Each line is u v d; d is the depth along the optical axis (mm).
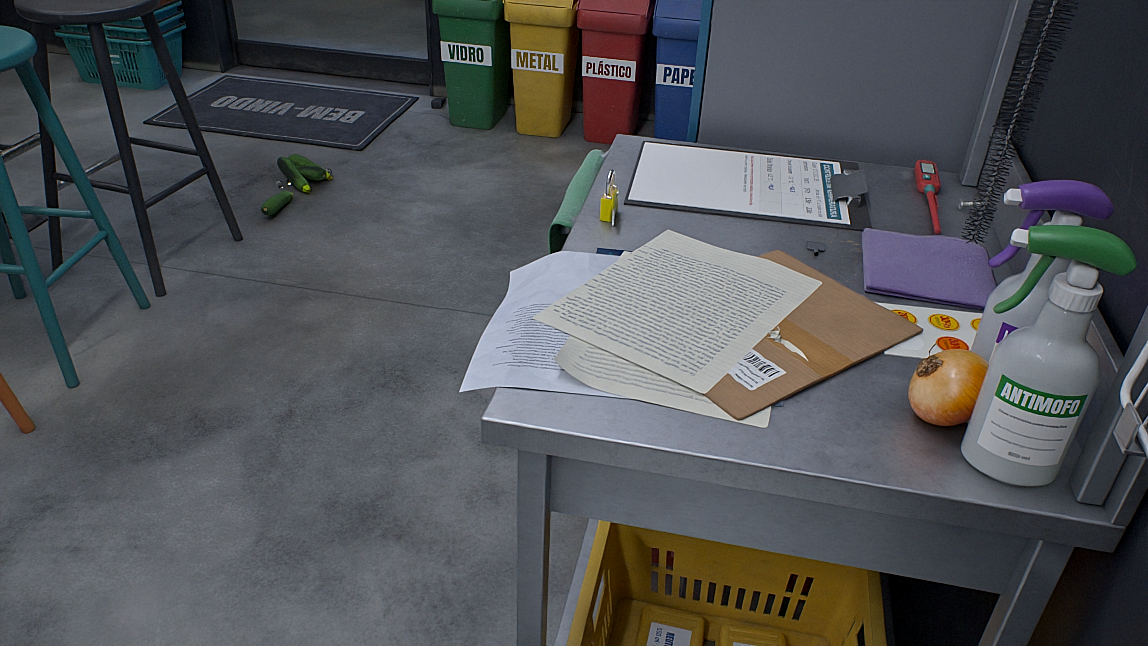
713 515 892
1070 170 1010
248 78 3953
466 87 3490
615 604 1384
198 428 2009
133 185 2327
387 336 2341
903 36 1312
